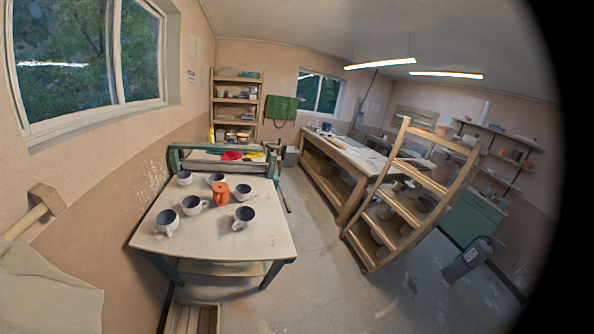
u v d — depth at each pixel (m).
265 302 0.747
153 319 0.443
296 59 2.113
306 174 2.569
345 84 2.353
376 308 0.544
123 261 0.390
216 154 1.224
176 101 1.016
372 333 0.390
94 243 0.280
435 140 0.468
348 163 1.408
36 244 0.107
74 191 0.243
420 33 0.590
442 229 0.953
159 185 0.764
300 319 0.612
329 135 2.070
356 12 0.777
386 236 0.762
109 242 0.345
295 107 2.428
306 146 2.899
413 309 0.399
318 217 1.579
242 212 0.617
